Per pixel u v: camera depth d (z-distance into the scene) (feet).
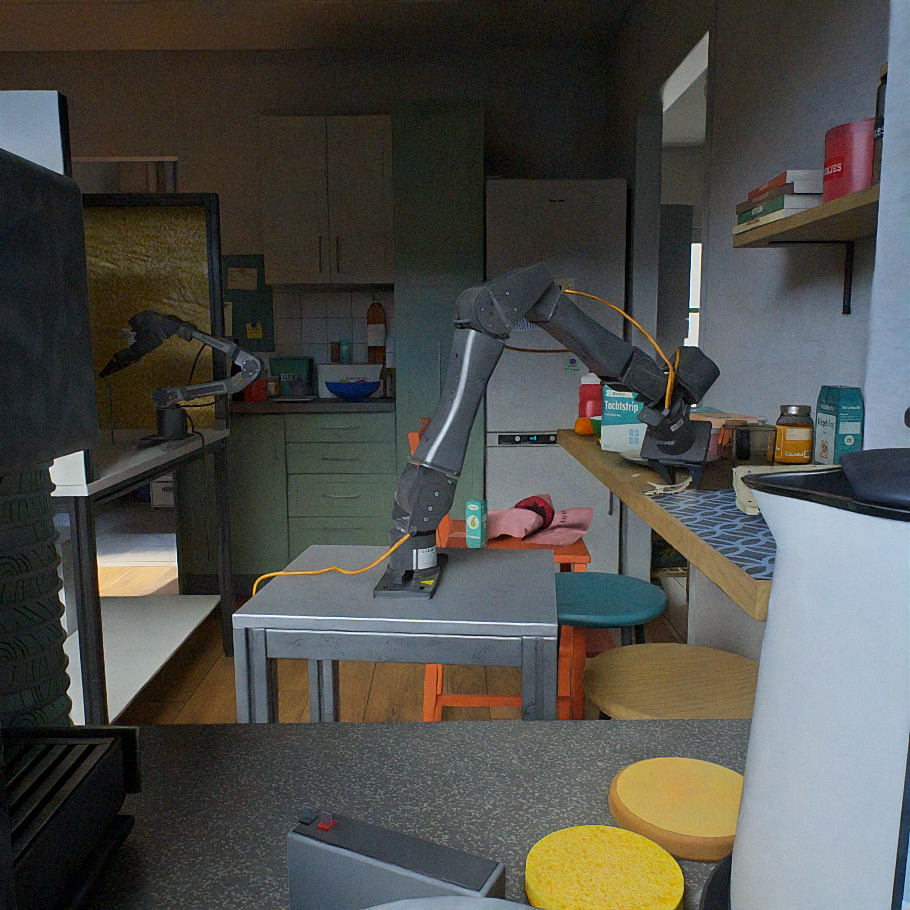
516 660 3.081
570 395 11.709
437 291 11.734
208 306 9.654
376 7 11.454
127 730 1.470
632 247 11.356
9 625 1.556
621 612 5.219
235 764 1.706
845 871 0.896
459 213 11.581
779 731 0.998
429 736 1.820
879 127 3.961
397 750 1.759
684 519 3.834
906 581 0.852
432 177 11.509
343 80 13.121
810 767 0.940
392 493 12.151
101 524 17.603
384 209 12.346
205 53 13.054
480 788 1.607
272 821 1.502
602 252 11.426
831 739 0.915
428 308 11.768
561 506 11.940
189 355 9.735
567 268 11.455
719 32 7.752
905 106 2.222
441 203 11.560
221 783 1.633
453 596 3.380
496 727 1.860
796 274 6.101
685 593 12.492
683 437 4.090
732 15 7.401
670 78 9.515
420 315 11.781
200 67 13.084
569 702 6.695
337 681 4.325
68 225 1.212
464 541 6.960
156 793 1.598
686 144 19.636
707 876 1.338
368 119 12.160
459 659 3.106
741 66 7.189
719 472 5.198
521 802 1.557
